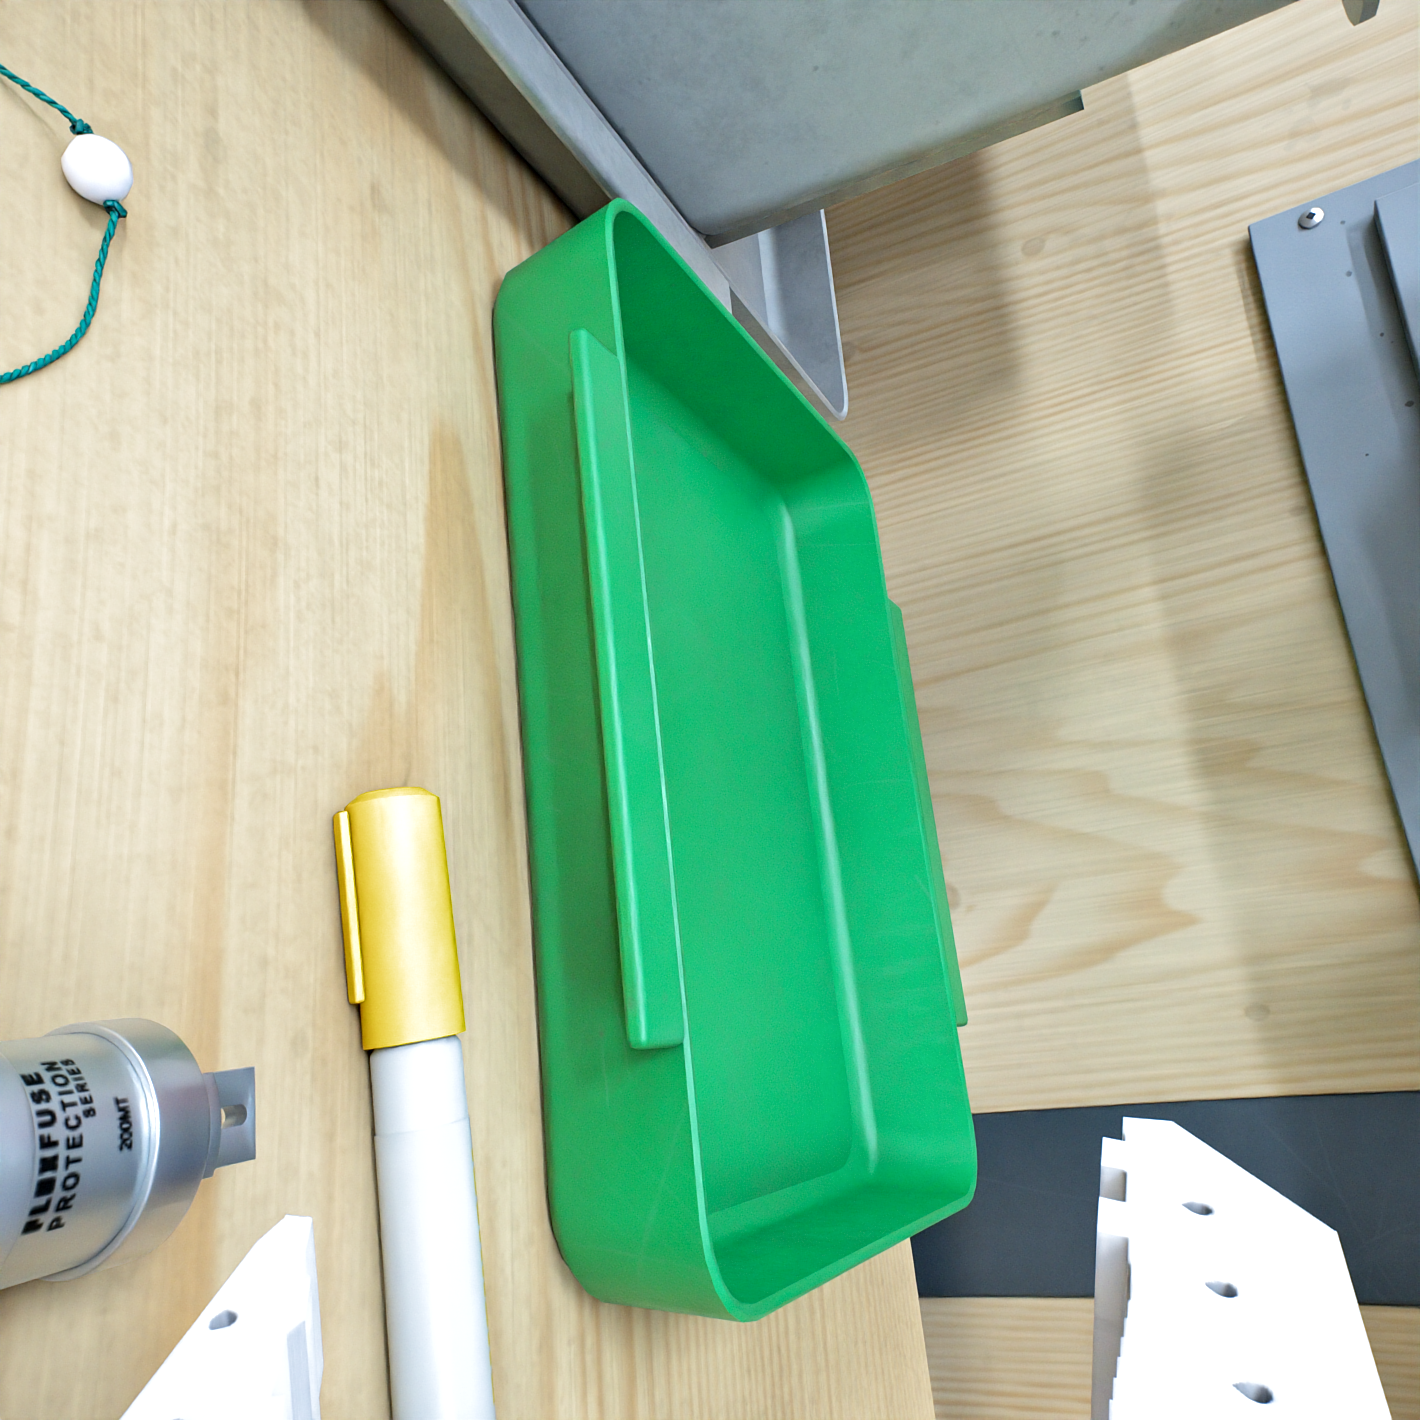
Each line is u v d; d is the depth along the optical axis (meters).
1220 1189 0.102
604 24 0.357
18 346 0.188
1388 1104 0.402
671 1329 0.286
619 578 0.256
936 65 0.378
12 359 0.187
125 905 0.182
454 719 0.261
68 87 0.209
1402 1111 0.400
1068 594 0.489
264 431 0.229
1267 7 0.372
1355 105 0.486
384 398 0.265
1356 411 0.452
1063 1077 0.447
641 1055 0.244
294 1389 0.090
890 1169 0.394
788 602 0.453
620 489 0.266
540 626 0.280
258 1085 0.196
